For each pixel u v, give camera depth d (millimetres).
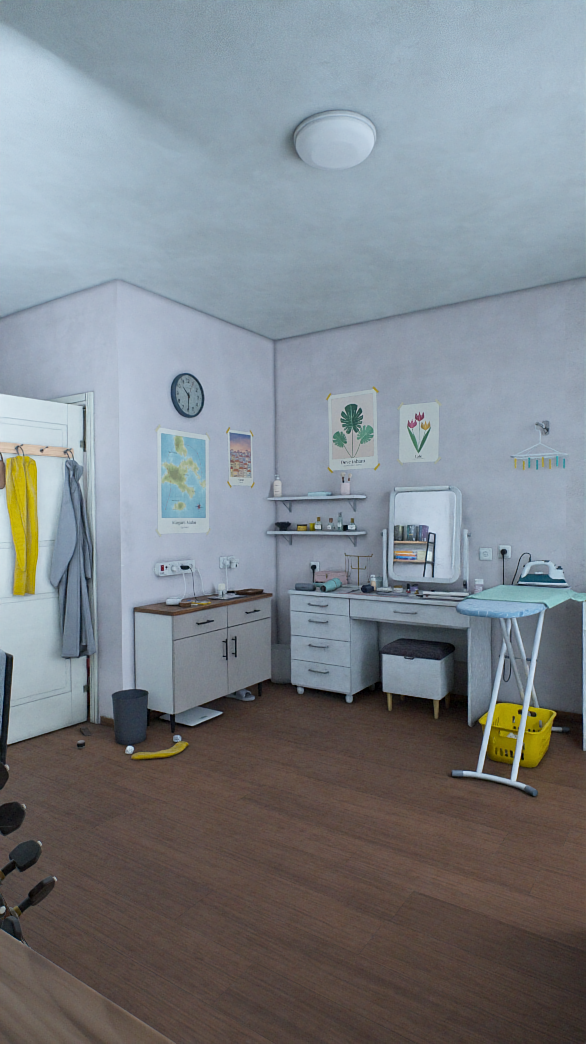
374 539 4619
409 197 2813
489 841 2460
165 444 4077
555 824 2589
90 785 3008
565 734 3637
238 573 4715
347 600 4217
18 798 2876
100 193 2753
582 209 2940
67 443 3836
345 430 4740
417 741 3548
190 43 1884
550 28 1839
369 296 4087
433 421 4343
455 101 2161
